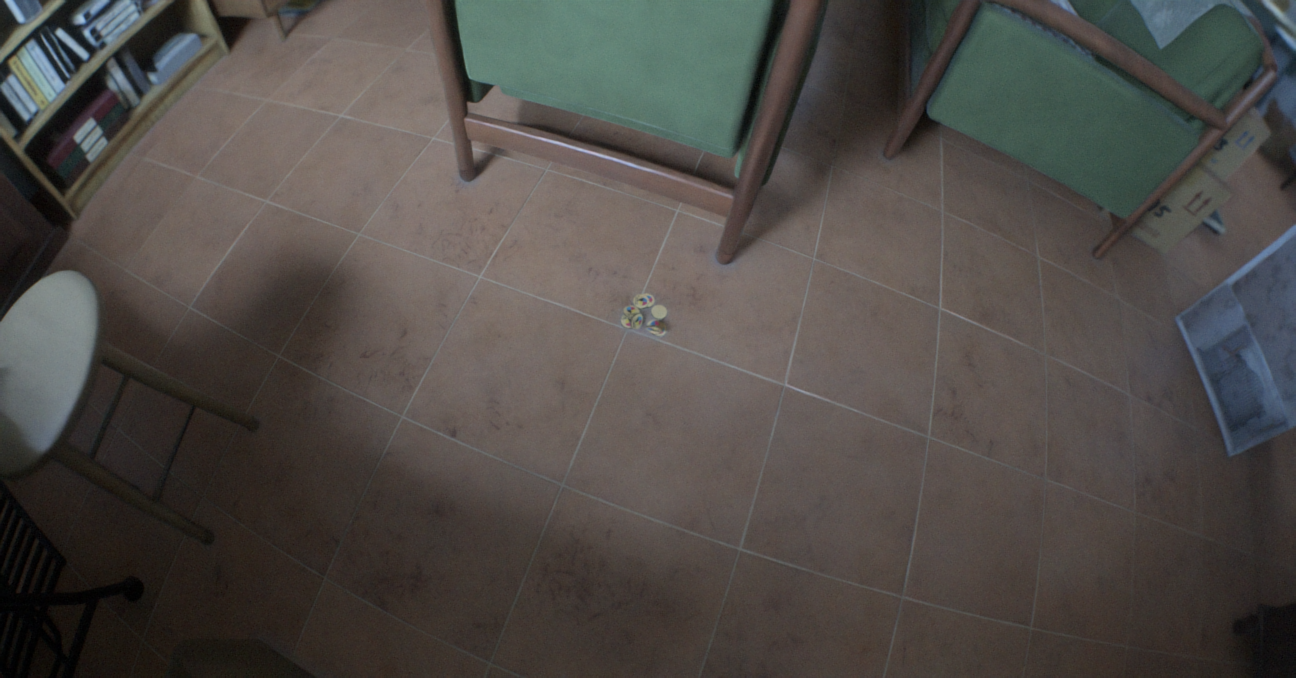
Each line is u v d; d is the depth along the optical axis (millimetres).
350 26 1529
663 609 862
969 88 1115
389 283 1092
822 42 1668
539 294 1112
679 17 737
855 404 1066
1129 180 1085
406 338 1040
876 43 1719
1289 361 871
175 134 1264
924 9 1365
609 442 987
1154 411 1136
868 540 942
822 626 865
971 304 1216
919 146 1466
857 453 1019
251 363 976
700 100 860
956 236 1313
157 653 686
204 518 822
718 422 1024
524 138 1079
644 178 1072
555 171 1270
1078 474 1034
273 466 891
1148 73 853
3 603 405
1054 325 1221
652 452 986
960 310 1203
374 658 768
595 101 932
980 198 1399
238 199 1164
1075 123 1048
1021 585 913
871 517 963
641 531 920
